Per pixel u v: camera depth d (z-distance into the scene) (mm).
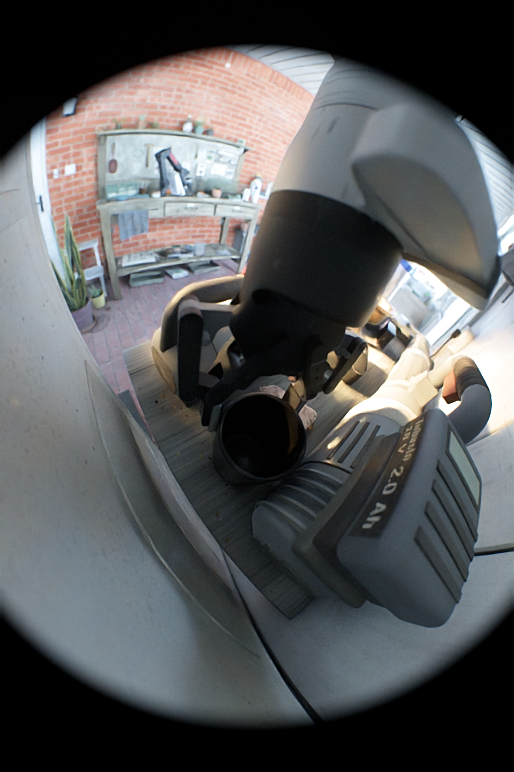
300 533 99
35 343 60
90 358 196
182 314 76
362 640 56
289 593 145
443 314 1576
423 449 67
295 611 130
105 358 1081
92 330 1167
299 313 95
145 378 250
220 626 73
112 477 112
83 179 597
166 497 260
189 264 1945
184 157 928
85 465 77
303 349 115
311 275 62
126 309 1368
